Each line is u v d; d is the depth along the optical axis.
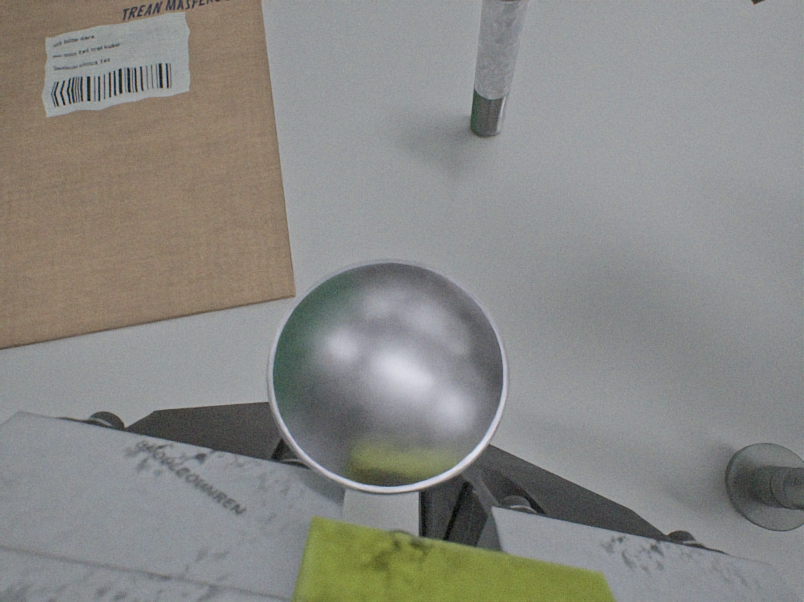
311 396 0.056
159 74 0.275
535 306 0.235
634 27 0.271
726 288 0.232
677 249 0.238
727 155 0.249
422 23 0.279
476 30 0.276
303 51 0.279
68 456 0.063
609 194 0.247
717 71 0.262
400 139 0.261
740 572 0.074
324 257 0.247
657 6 0.274
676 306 0.231
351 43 0.279
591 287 0.236
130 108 0.270
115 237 0.251
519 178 0.252
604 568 0.068
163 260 0.246
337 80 0.273
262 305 0.242
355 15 0.283
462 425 0.057
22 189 0.261
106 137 0.266
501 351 0.062
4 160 0.266
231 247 0.246
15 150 0.267
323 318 0.060
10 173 0.264
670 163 0.250
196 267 0.244
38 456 0.062
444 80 0.269
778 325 0.227
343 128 0.265
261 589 0.053
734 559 0.077
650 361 0.226
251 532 0.059
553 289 0.236
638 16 0.273
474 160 0.256
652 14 0.273
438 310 0.060
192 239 0.248
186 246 0.248
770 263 0.234
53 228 0.254
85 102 0.273
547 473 0.108
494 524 0.071
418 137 0.261
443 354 0.058
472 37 0.275
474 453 0.057
